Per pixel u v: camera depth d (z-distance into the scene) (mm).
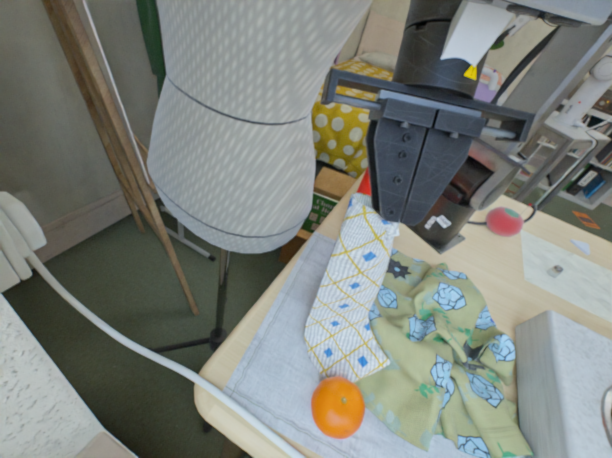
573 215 2780
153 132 555
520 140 221
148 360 1136
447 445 312
